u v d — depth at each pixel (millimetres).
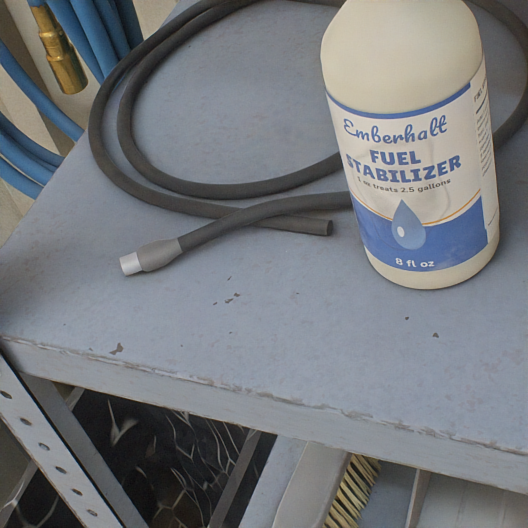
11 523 973
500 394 346
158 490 1196
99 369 417
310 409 367
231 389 382
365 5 315
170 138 502
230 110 505
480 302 377
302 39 533
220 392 387
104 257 452
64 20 744
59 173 506
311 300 400
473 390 350
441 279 379
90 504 545
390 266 384
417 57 311
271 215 427
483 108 337
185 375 390
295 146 471
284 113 492
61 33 762
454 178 343
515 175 419
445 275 378
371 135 332
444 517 728
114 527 558
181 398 406
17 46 1002
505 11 490
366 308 389
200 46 555
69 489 541
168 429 1123
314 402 364
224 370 386
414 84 313
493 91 461
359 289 397
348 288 399
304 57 521
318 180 450
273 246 428
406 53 311
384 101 319
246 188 448
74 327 425
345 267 408
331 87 333
